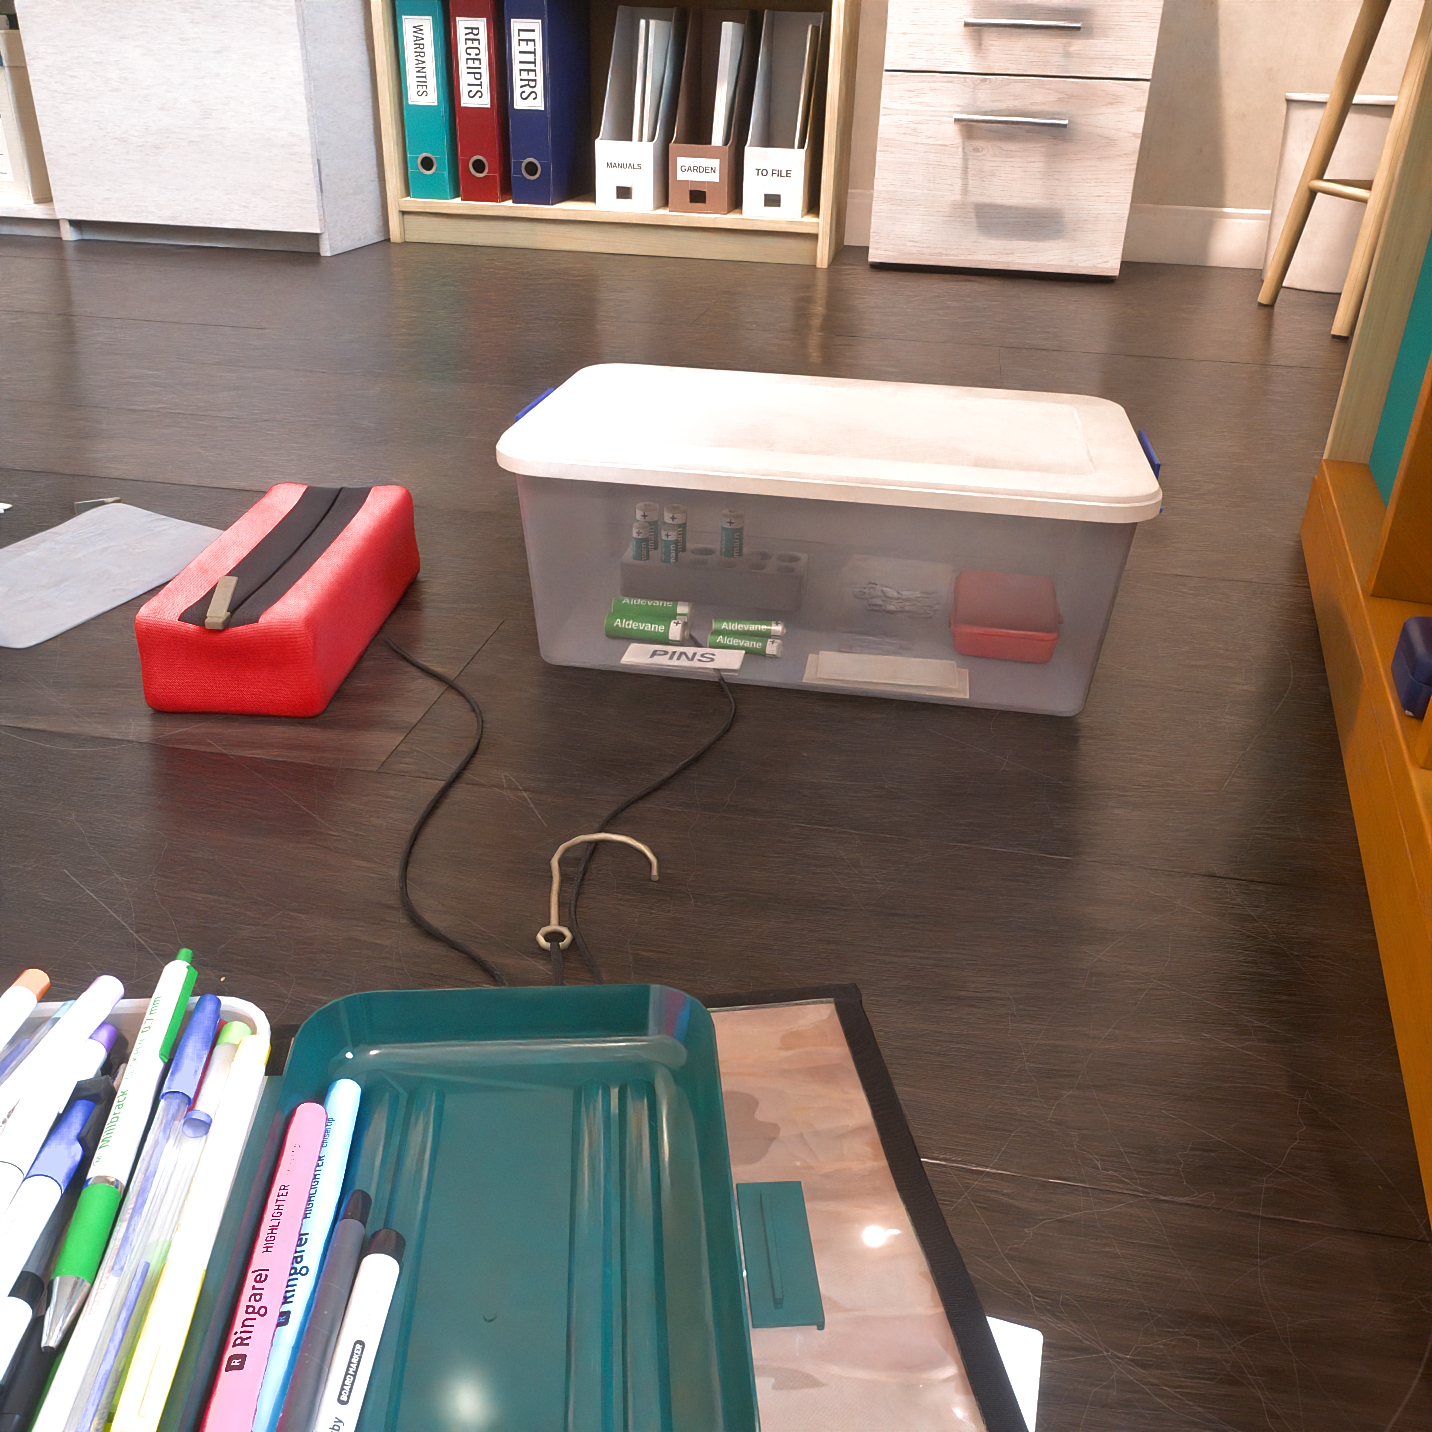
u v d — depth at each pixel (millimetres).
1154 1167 410
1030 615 753
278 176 1978
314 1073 408
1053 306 1829
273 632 636
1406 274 864
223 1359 305
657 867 545
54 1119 371
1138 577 879
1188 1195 401
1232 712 700
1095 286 2002
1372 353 891
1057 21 1838
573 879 542
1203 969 501
